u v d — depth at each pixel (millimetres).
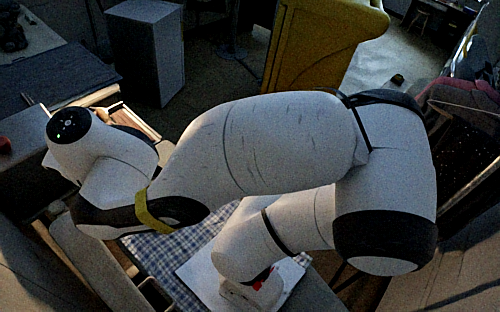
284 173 249
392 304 1403
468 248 1060
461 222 1054
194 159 285
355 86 3364
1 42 1414
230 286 748
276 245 460
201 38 3596
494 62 2749
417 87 1757
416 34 5160
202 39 3580
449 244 1257
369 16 1552
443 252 1262
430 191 245
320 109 235
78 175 448
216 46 3500
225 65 3225
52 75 1339
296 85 2100
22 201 794
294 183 257
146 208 305
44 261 851
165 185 300
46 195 861
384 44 4459
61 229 700
